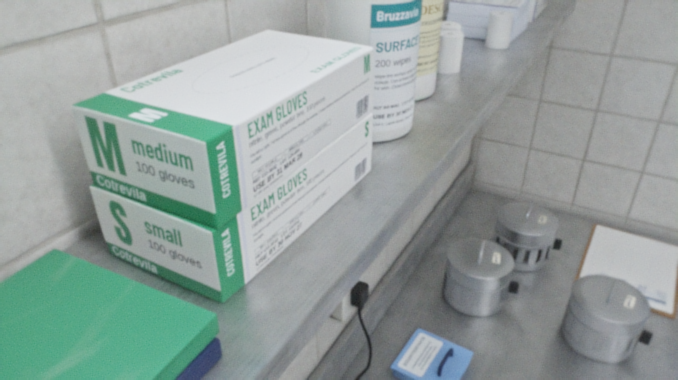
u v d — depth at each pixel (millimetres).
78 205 451
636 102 1408
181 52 510
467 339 1184
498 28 921
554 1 1279
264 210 401
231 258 381
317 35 717
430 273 1377
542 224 1349
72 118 425
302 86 405
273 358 347
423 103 722
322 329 995
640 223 1549
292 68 444
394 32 553
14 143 389
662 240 1501
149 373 296
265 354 349
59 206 435
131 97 386
